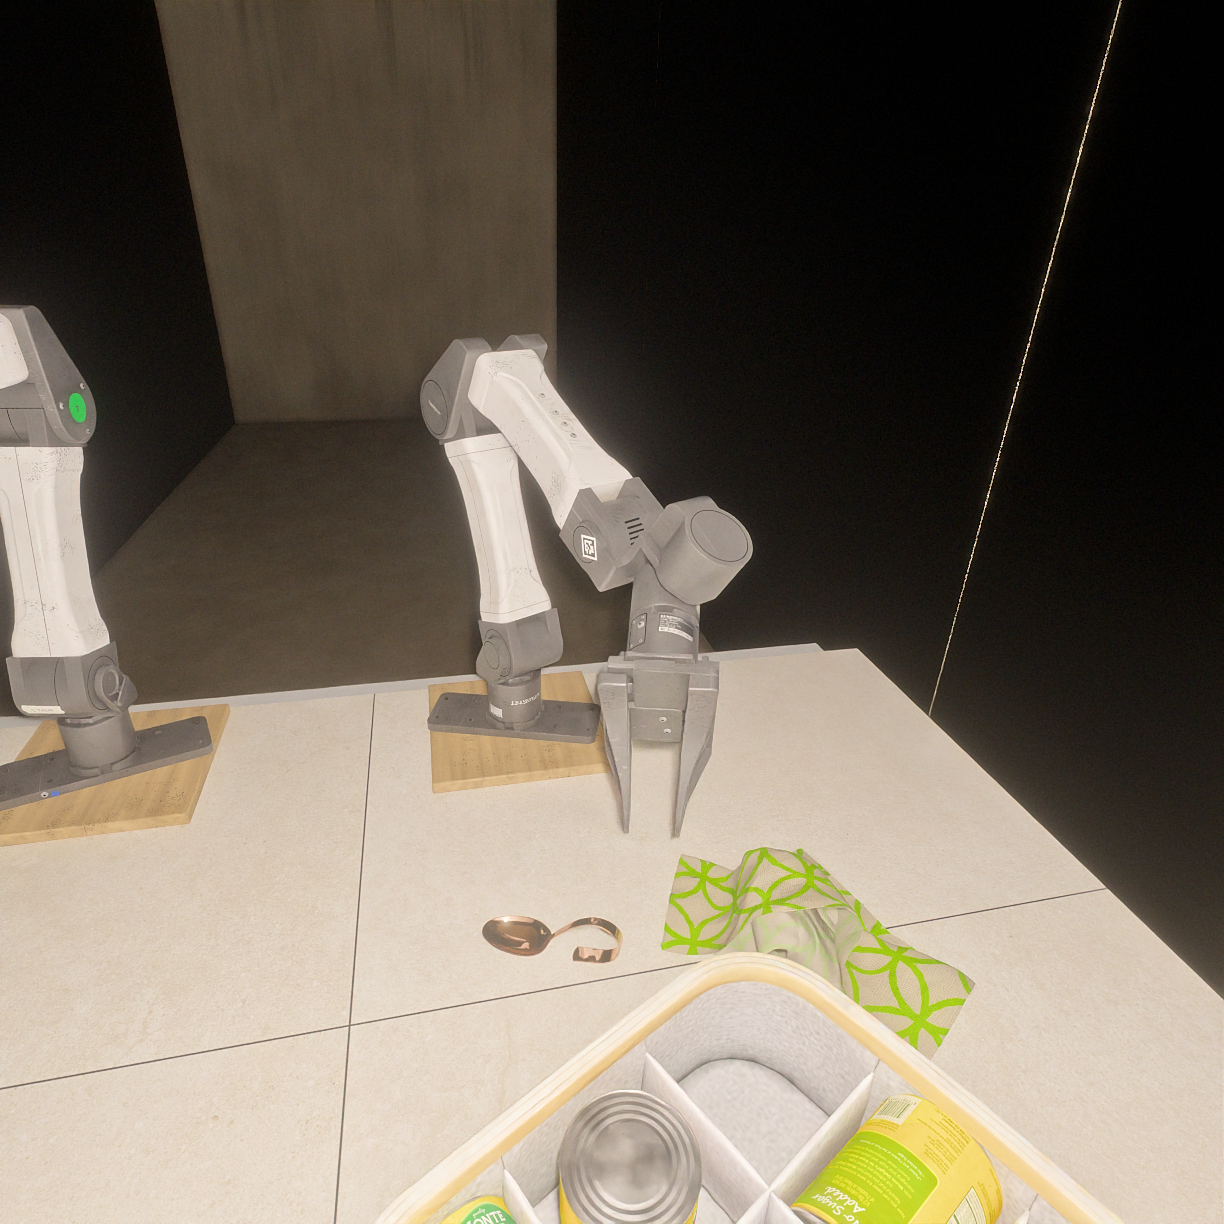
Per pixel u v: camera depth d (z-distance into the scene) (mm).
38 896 679
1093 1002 615
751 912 624
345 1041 568
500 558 798
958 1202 404
